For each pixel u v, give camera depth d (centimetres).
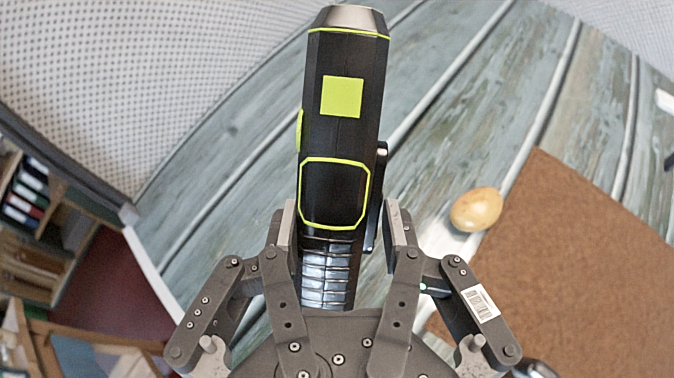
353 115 12.9
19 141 30.0
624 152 43.7
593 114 48.7
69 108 39.7
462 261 12.9
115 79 45.8
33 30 25.2
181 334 9.5
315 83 12.6
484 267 41.7
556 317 35.6
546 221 42.3
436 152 52.1
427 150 52.6
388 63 63.9
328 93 12.6
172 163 64.2
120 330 121.5
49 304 130.1
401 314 10.3
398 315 10.2
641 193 39.4
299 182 14.6
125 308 126.9
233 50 65.9
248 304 13.4
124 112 51.4
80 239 144.0
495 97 54.9
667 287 30.3
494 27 64.3
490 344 9.4
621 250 36.5
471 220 40.7
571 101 51.1
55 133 39.0
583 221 40.6
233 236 52.6
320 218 14.6
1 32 19.3
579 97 51.1
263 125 62.7
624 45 55.0
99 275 139.7
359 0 78.6
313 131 13.3
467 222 41.0
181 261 52.4
